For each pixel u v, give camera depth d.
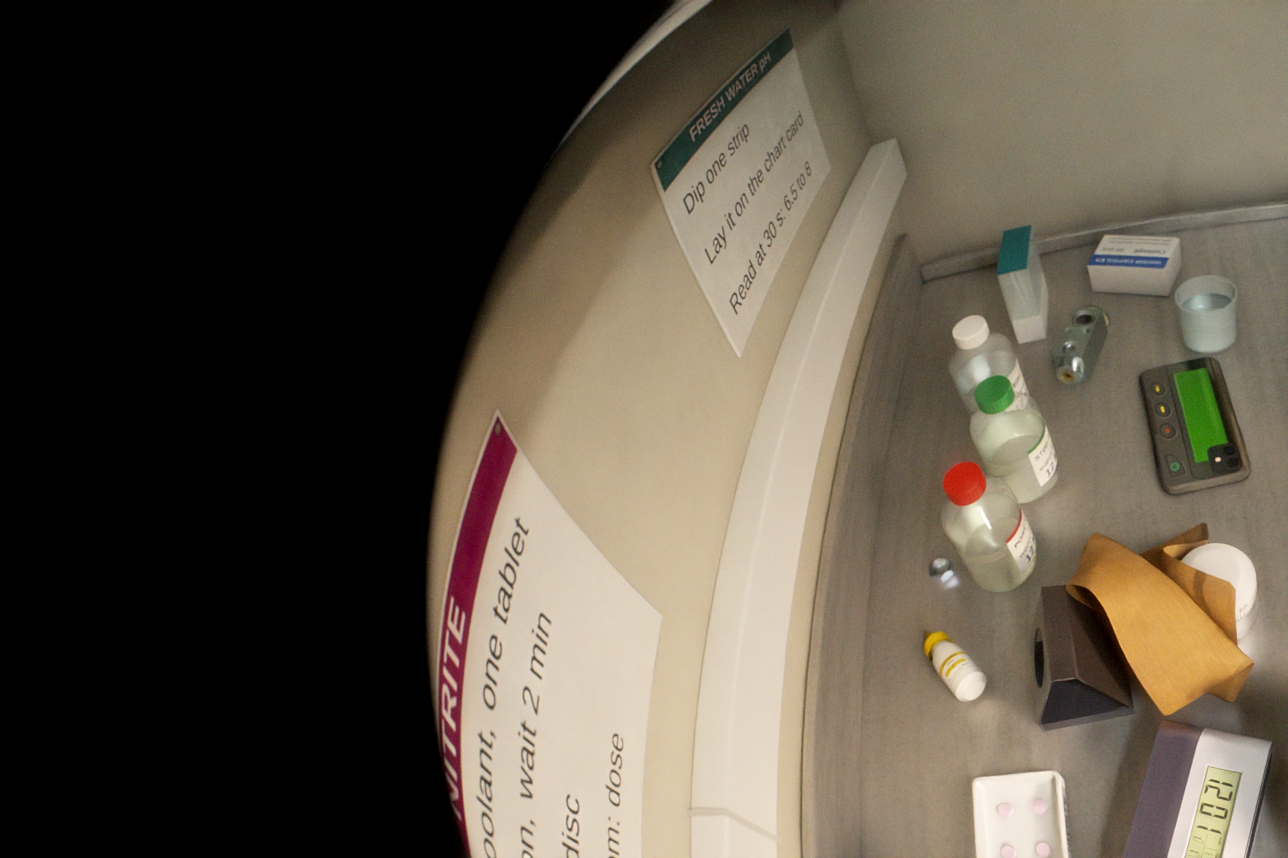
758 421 0.503
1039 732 0.618
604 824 0.266
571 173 0.193
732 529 0.455
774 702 0.447
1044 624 0.564
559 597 0.257
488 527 0.188
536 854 0.193
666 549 0.378
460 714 0.146
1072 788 0.596
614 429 0.317
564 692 0.253
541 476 0.242
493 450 0.187
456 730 0.137
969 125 0.748
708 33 0.295
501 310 0.165
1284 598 0.670
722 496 0.454
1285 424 0.759
